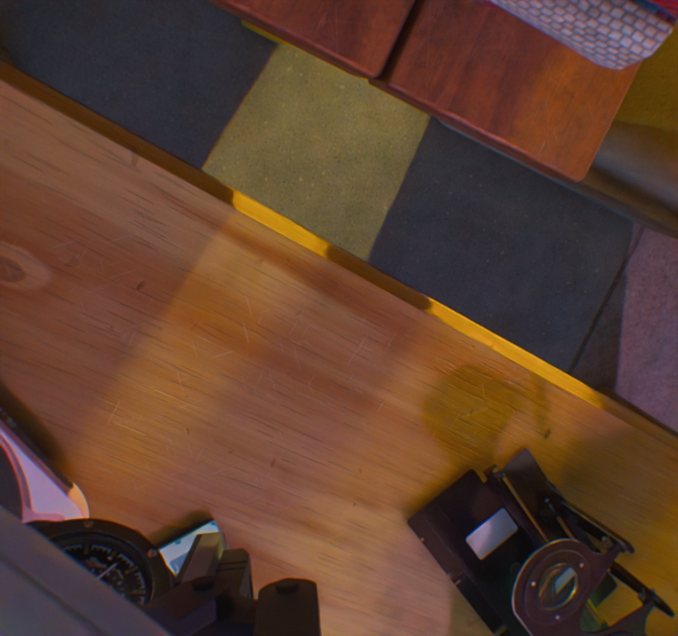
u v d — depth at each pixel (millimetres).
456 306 1105
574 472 506
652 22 282
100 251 390
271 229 411
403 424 463
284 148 983
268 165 982
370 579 483
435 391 463
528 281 1127
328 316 432
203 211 399
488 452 484
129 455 421
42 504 388
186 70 928
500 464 489
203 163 960
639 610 470
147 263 398
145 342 408
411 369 455
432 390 462
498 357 469
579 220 1125
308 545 465
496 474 474
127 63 908
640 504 528
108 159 380
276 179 990
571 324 1165
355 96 991
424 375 458
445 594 502
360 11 437
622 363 1208
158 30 908
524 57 470
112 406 412
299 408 441
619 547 458
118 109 918
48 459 394
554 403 489
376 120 1006
